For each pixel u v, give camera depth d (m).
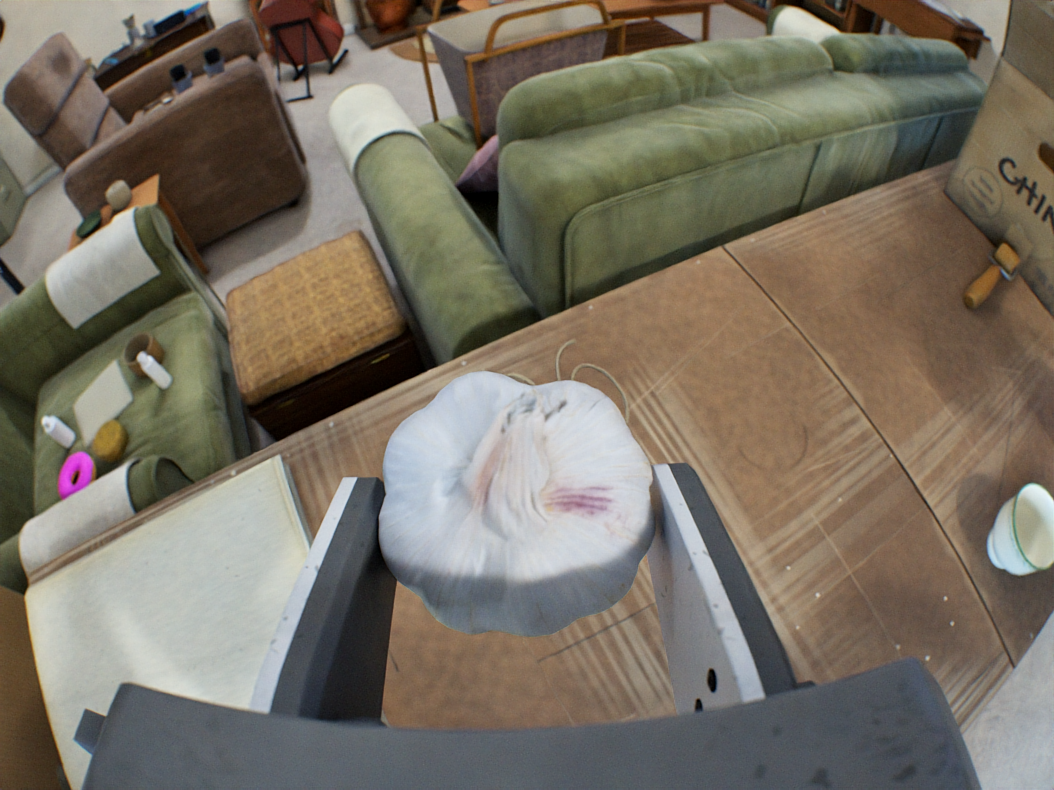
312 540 0.419
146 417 0.848
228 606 0.380
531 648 0.379
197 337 0.956
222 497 0.429
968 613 0.343
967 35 1.330
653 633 0.378
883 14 1.634
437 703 0.361
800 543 0.400
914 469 0.420
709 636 0.069
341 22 2.593
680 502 0.093
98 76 1.845
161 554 0.403
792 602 0.377
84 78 1.296
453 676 0.371
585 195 0.553
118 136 1.206
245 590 0.387
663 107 0.615
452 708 0.358
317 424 0.486
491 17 1.056
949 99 0.700
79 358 0.959
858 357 0.484
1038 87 0.352
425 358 1.418
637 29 2.063
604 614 0.388
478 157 0.892
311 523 0.438
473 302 0.703
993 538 0.353
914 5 1.441
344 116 0.995
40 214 2.195
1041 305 0.507
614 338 0.511
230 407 1.052
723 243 0.720
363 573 0.085
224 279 1.645
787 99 0.634
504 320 0.694
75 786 0.277
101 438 0.796
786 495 0.422
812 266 0.546
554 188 0.549
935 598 0.357
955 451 0.423
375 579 0.091
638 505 0.090
